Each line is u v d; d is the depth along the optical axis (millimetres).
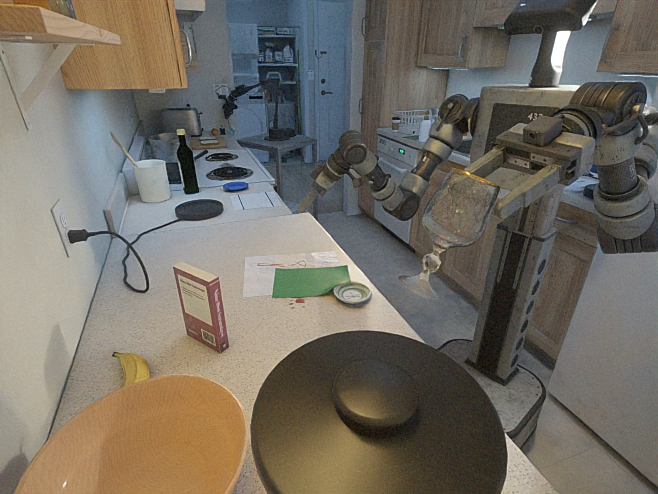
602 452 1605
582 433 1681
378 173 1134
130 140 2215
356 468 196
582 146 486
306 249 1222
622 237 720
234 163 2194
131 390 606
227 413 592
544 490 554
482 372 1630
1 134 659
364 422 204
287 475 194
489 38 2546
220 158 2246
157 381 618
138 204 1590
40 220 751
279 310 931
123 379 739
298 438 212
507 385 1573
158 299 976
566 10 881
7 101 707
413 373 253
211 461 572
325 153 5869
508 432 1383
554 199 1255
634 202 645
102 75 1107
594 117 519
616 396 1520
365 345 279
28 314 639
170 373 751
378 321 892
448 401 234
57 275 787
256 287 1023
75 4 1027
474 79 2955
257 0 5560
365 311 927
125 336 850
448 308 2480
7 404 541
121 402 600
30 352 626
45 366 670
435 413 226
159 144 2079
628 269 1397
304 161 5888
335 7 5062
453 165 2402
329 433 214
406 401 214
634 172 627
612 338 1493
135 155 1857
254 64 5594
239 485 558
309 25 5043
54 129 931
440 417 223
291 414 226
